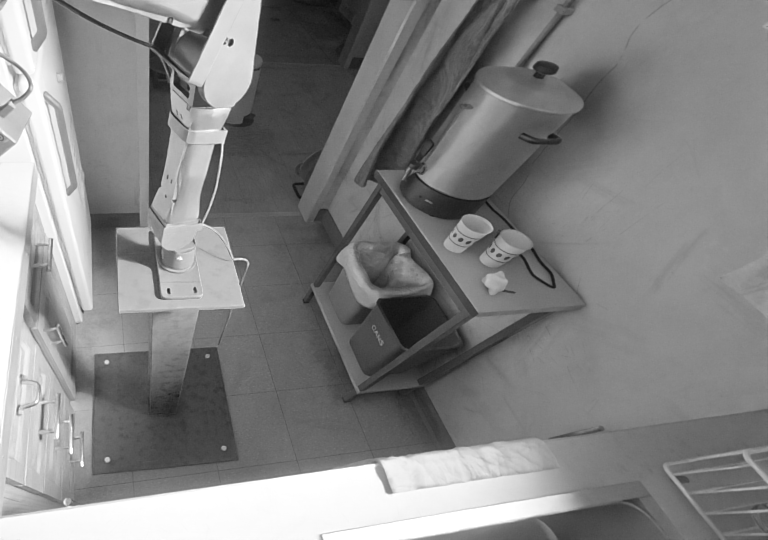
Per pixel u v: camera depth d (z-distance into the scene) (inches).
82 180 61.64
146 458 55.15
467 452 23.94
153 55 130.08
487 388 51.28
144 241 30.65
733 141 29.19
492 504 22.54
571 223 40.15
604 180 37.13
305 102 124.09
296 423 60.86
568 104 33.47
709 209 30.66
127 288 27.75
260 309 73.39
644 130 34.04
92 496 52.08
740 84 28.65
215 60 15.57
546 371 43.77
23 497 30.50
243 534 20.41
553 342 42.80
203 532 20.28
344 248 60.26
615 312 37.12
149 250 30.14
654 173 33.63
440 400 59.38
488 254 40.14
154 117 109.94
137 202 77.83
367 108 65.96
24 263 30.30
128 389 60.96
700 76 30.56
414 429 62.19
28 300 33.86
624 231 35.96
